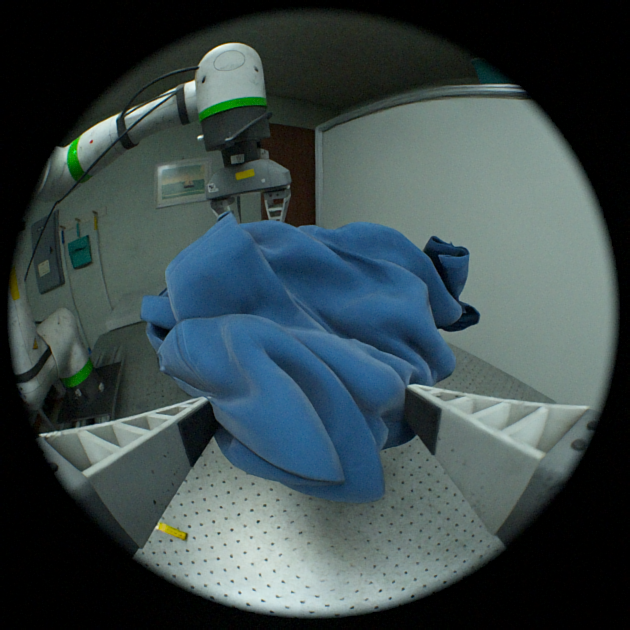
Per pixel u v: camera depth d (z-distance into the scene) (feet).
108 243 3.803
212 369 0.312
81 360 1.160
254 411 0.245
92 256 3.612
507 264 1.627
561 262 1.067
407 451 1.241
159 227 4.480
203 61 0.424
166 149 3.741
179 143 3.853
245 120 0.706
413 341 0.421
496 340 1.882
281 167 0.952
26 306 0.470
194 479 1.015
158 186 4.042
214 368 0.313
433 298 0.499
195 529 0.686
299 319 0.429
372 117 2.356
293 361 0.308
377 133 2.419
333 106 5.271
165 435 0.178
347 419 0.295
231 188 0.979
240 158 0.863
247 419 0.240
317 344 0.328
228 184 0.966
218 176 0.941
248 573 0.487
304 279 0.499
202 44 1.327
